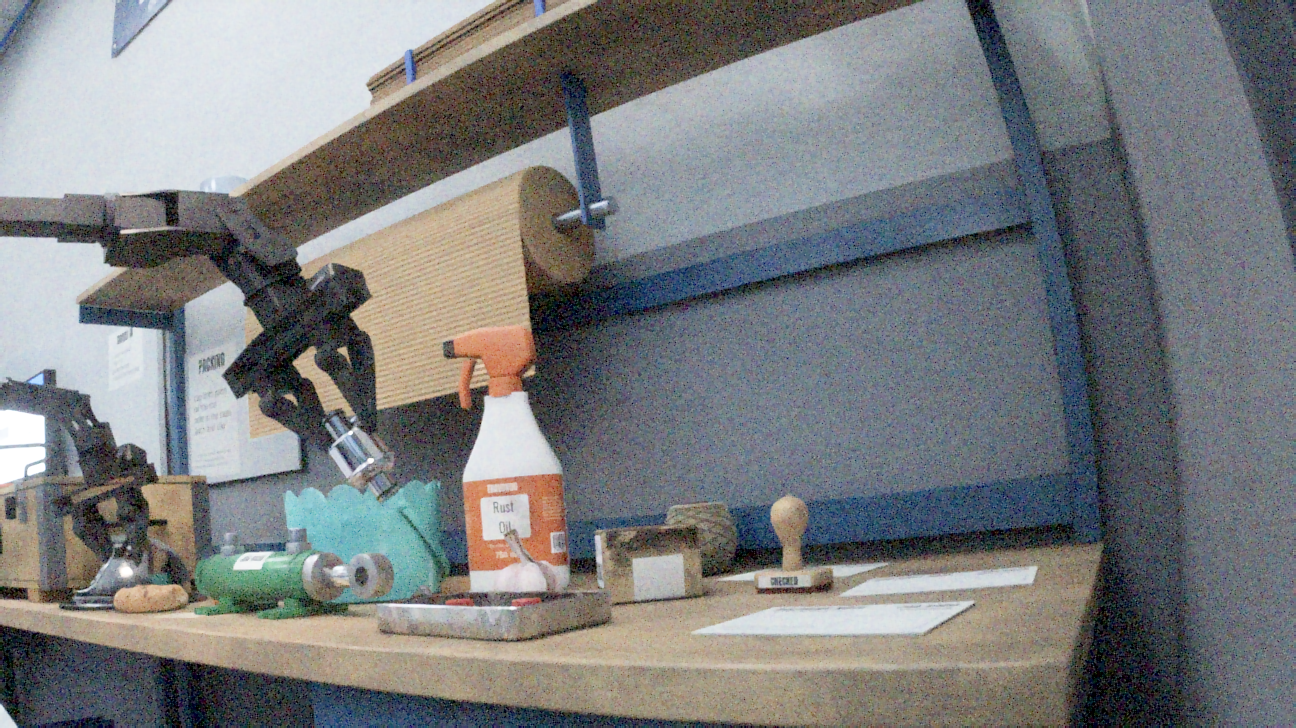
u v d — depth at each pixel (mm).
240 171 1839
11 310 3031
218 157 1912
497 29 944
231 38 1895
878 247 856
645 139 1105
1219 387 273
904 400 861
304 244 1660
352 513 937
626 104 1124
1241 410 222
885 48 843
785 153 956
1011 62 693
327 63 1617
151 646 812
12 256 3055
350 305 688
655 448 1107
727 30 870
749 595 669
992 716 291
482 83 1006
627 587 709
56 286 2665
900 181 849
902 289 857
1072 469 680
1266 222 137
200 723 1869
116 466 1101
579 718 487
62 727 1914
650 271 1108
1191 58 170
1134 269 650
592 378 1180
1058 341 688
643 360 1120
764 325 990
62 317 2612
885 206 866
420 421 1426
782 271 947
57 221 635
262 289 703
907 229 828
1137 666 646
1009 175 749
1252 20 101
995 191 764
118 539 1102
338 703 649
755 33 872
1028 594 440
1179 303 389
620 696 432
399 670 554
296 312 691
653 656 437
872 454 891
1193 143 214
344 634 659
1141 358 651
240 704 1834
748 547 965
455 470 1369
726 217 1022
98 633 909
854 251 878
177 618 876
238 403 1782
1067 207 702
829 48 897
